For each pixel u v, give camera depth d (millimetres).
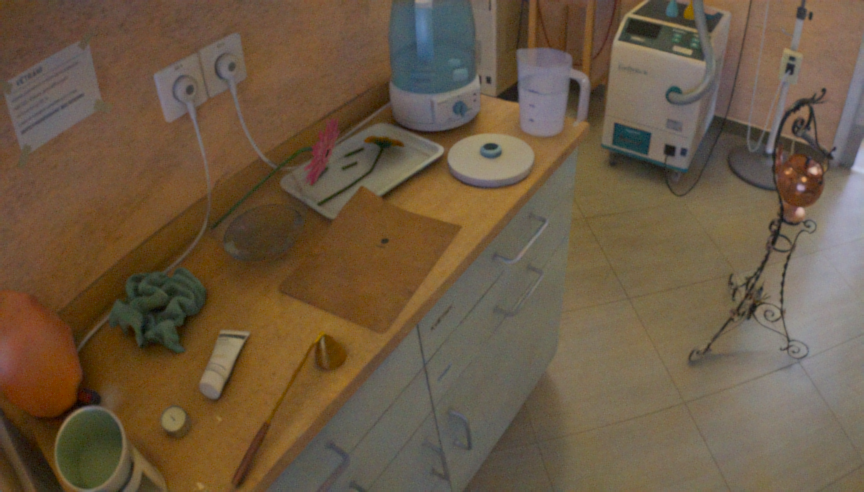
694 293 1875
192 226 764
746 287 1712
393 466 799
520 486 1285
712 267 1985
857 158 2696
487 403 1125
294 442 516
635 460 1350
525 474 1316
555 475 1315
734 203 2317
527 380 1352
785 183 1319
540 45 3124
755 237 2130
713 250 2063
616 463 1344
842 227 2190
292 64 887
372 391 681
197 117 733
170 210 728
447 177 931
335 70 992
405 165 953
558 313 1413
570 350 1670
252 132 851
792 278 1932
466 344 924
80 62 509
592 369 1610
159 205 705
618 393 1537
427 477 944
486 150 944
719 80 2587
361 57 1047
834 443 1333
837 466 1265
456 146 981
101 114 567
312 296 693
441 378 870
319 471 606
